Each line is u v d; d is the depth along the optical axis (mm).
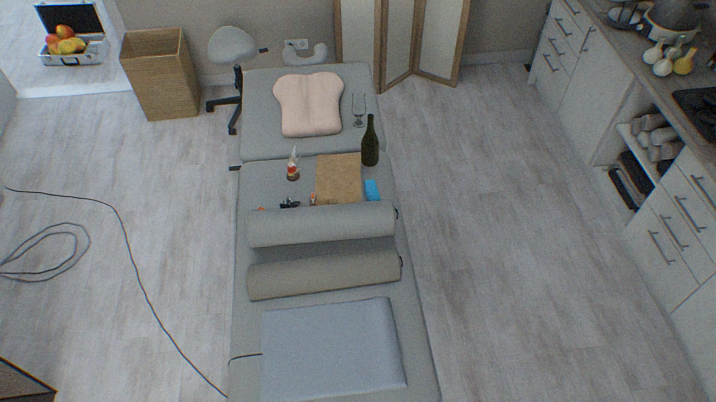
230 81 3762
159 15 3304
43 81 3827
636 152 2572
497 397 2304
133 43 3389
